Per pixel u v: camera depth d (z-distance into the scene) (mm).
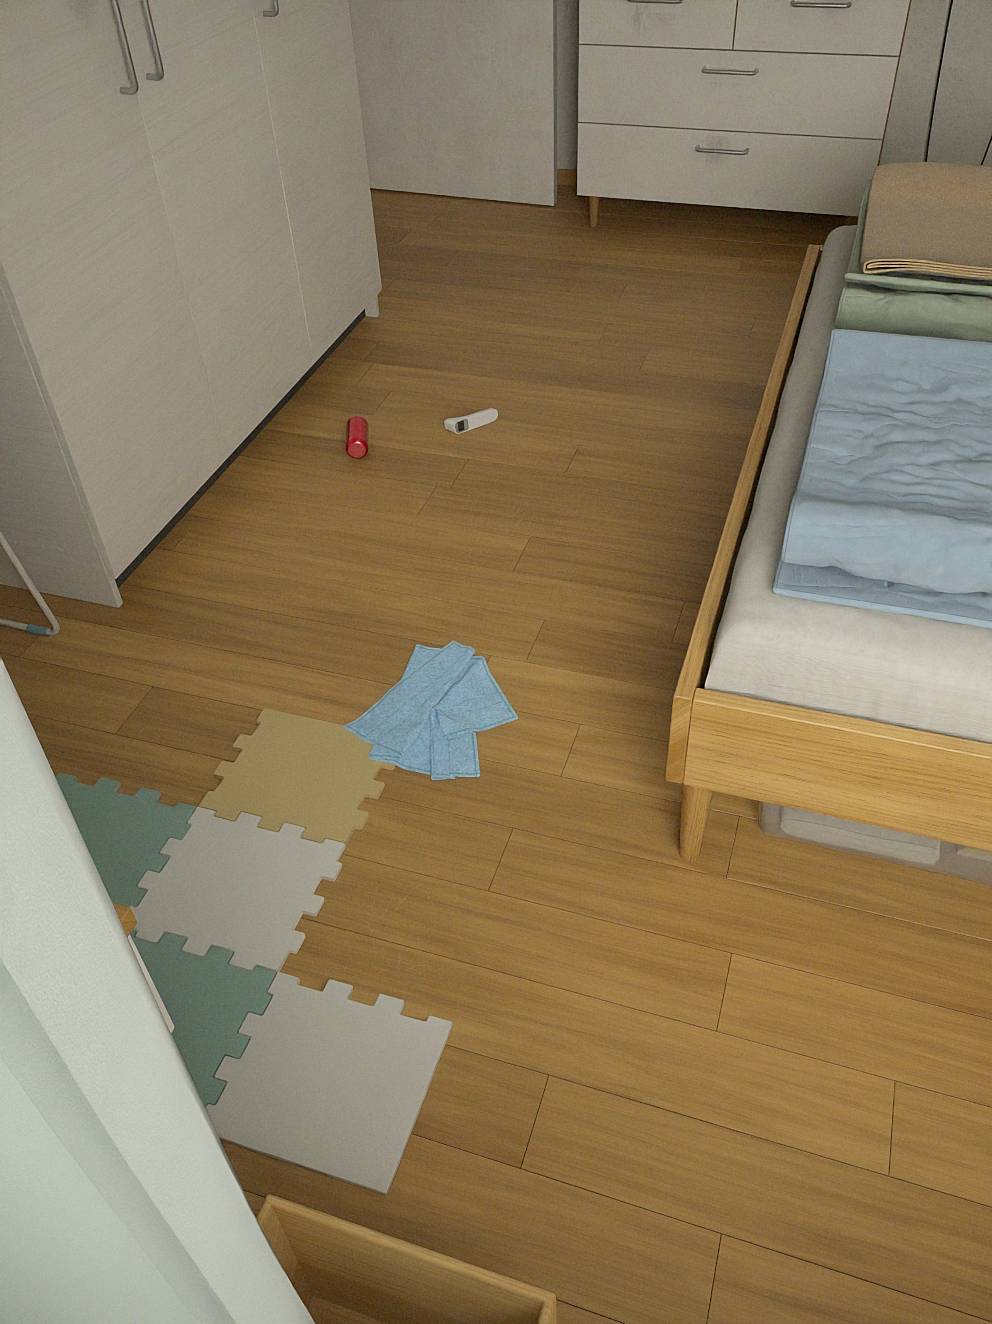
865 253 2141
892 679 1508
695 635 1674
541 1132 1525
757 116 3435
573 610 2346
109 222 2118
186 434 2503
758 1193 1454
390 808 1963
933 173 2356
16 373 2037
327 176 2909
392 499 2684
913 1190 1449
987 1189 1447
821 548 1495
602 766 2016
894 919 1753
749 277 3527
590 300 3452
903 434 1706
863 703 1543
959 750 1481
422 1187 1477
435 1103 1561
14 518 2322
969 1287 1363
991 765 1478
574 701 2144
